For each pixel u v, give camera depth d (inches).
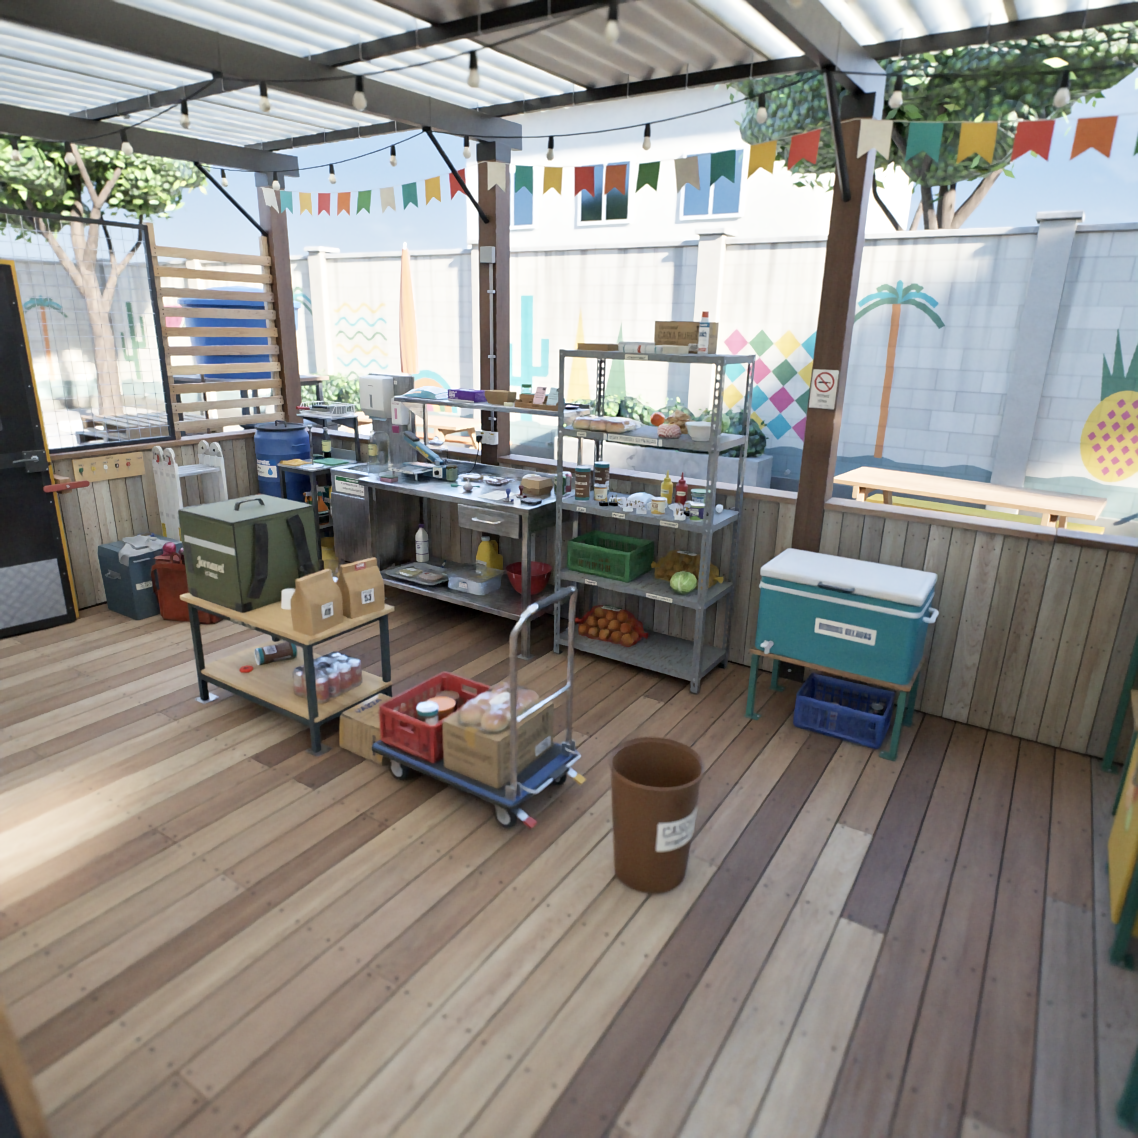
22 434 167.77
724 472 323.58
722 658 165.43
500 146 171.99
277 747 132.49
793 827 114.60
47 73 148.52
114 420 326.61
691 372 344.82
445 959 89.27
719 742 137.65
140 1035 78.93
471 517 167.98
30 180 400.58
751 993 85.74
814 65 134.46
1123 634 128.58
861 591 129.26
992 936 94.72
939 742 139.48
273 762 127.99
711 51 138.10
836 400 144.23
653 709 148.92
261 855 105.77
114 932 91.98
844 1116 72.55
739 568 163.82
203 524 133.80
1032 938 94.56
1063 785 127.05
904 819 117.12
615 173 156.15
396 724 119.55
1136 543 125.30
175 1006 82.35
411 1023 81.03
